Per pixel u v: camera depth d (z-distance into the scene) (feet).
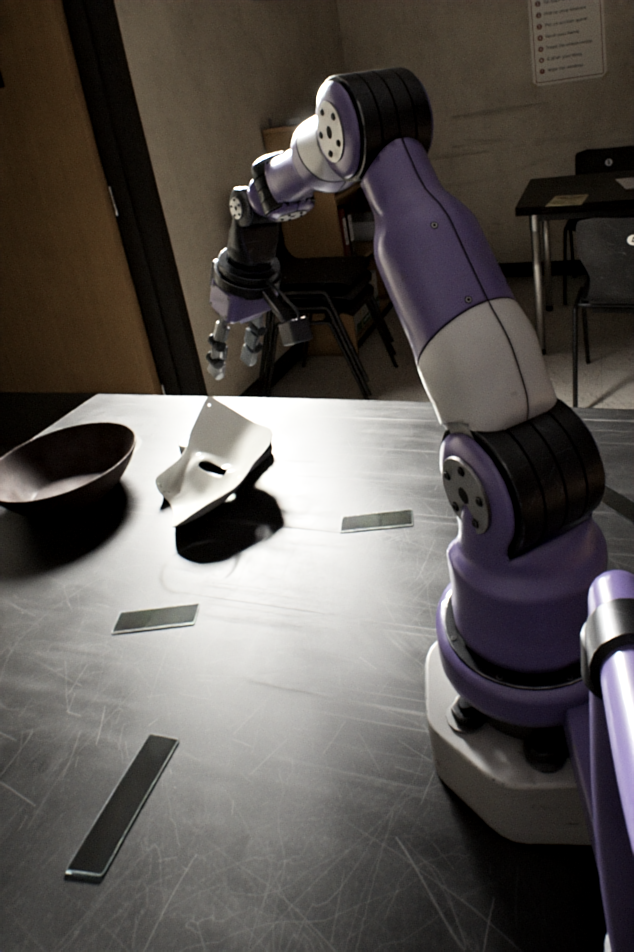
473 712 1.307
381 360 10.884
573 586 1.146
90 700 1.659
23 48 7.316
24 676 1.760
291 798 1.361
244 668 1.707
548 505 1.102
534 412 1.163
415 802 1.321
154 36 7.888
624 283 7.664
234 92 9.608
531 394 1.148
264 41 10.517
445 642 1.307
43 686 1.720
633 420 2.620
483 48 12.956
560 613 1.148
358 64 13.785
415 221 1.204
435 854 1.232
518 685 1.183
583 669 0.648
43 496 2.630
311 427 2.899
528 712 1.172
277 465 2.638
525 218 13.849
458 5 12.823
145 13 7.731
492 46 12.895
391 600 1.873
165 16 8.096
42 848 1.368
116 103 7.416
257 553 2.143
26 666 1.793
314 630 1.803
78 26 7.225
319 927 1.171
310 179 1.558
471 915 1.155
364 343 11.716
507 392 1.131
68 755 1.524
